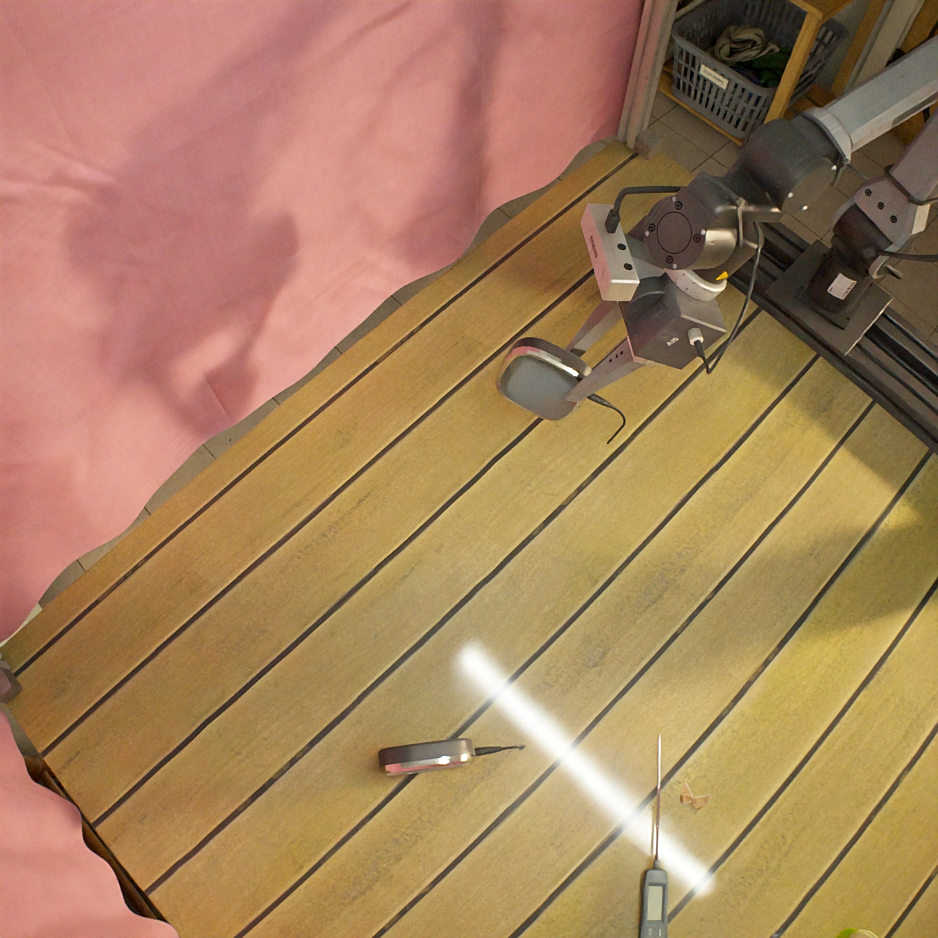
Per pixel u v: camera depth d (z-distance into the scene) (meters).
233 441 1.923
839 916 0.730
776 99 1.965
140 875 0.762
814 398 0.960
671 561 0.885
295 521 0.911
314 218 0.787
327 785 0.799
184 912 0.748
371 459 0.939
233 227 0.708
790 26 2.302
